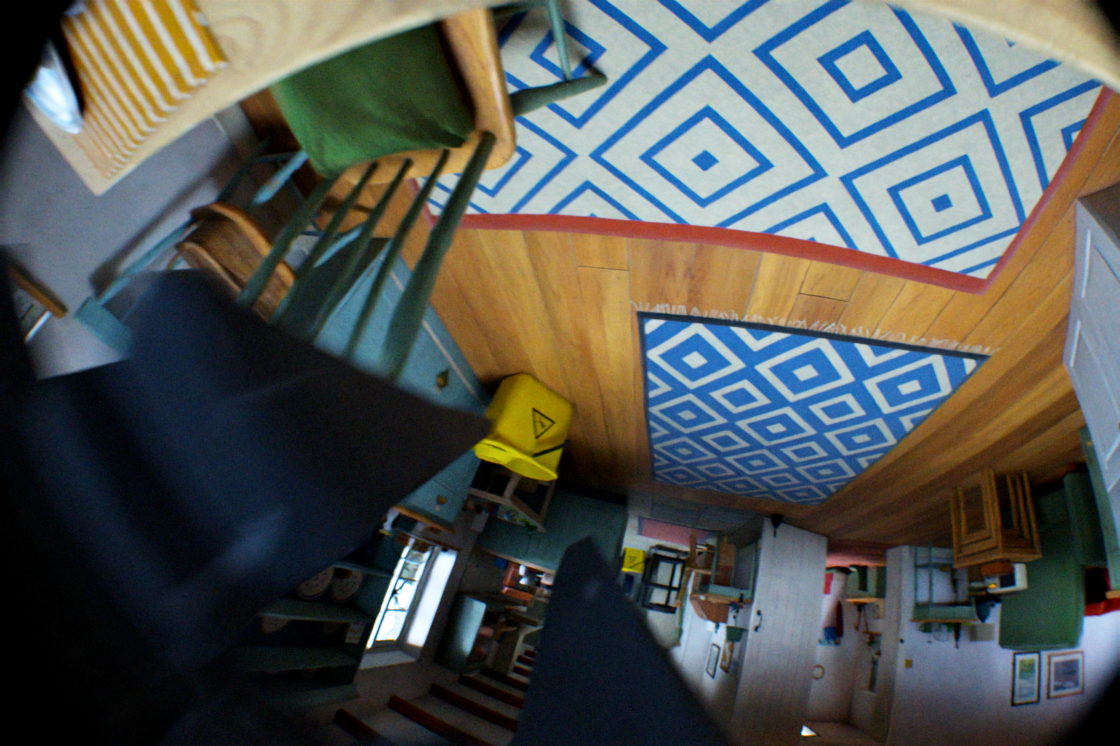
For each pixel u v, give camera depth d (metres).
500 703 3.046
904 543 2.972
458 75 0.396
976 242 0.704
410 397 0.051
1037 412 1.051
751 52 0.599
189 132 0.822
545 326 1.608
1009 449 1.308
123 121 0.163
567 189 1.015
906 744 1.906
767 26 0.547
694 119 0.757
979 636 2.109
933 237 0.753
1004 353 0.923
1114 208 0.395
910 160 0.639
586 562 0.097
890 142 0.630
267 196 0.854
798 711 2.310
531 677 0.072
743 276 1.094
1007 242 0.659
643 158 0.877
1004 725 1.628
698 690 4.395
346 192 1.234
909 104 0.551
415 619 2.764
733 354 1.399
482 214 1.173
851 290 0.994
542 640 0.081
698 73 0.670
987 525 1.371
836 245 0.892
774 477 2.275
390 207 1.251
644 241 1.101
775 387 1.489
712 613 4.303
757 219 0.917
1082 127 0.372
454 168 0.519
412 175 0.546
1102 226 0.416
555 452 1.984
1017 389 1.012
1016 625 1.152
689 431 2.038
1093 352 0.590
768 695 2.314
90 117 0.161
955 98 0.494
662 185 0.925
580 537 3.344
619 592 0.081
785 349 1.288
